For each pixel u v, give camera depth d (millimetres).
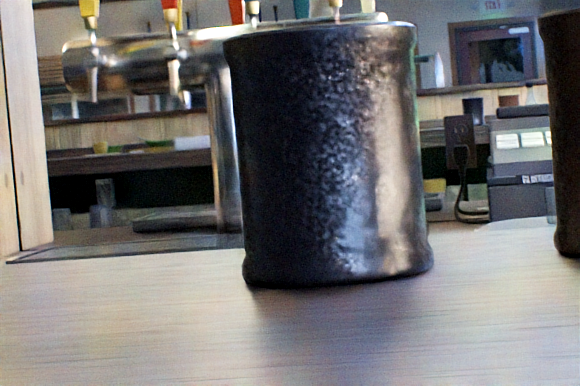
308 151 553
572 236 586
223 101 2649
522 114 2584
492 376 344
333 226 554
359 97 553
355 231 554
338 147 552
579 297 469
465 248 665
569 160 586
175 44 2574
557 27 581
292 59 552
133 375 388
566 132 586
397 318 455
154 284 618
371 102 555
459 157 2804
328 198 553
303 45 548
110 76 2675
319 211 553
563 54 583
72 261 771
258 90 561
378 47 556
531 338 395
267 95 558
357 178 554
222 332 456
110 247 2589
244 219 582
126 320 505
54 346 455
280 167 558
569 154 585
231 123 2650
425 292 515
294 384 355
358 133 553
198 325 477
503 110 2588
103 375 392
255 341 431
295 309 497
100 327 492
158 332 468
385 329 434
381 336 421
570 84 581
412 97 575
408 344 402
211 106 2664
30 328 505
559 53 585
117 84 2688
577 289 489
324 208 553
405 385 342
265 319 478
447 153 2833
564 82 584
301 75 551
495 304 469
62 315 535
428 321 443
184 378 377
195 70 2653
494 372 349
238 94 573
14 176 3018
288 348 413
